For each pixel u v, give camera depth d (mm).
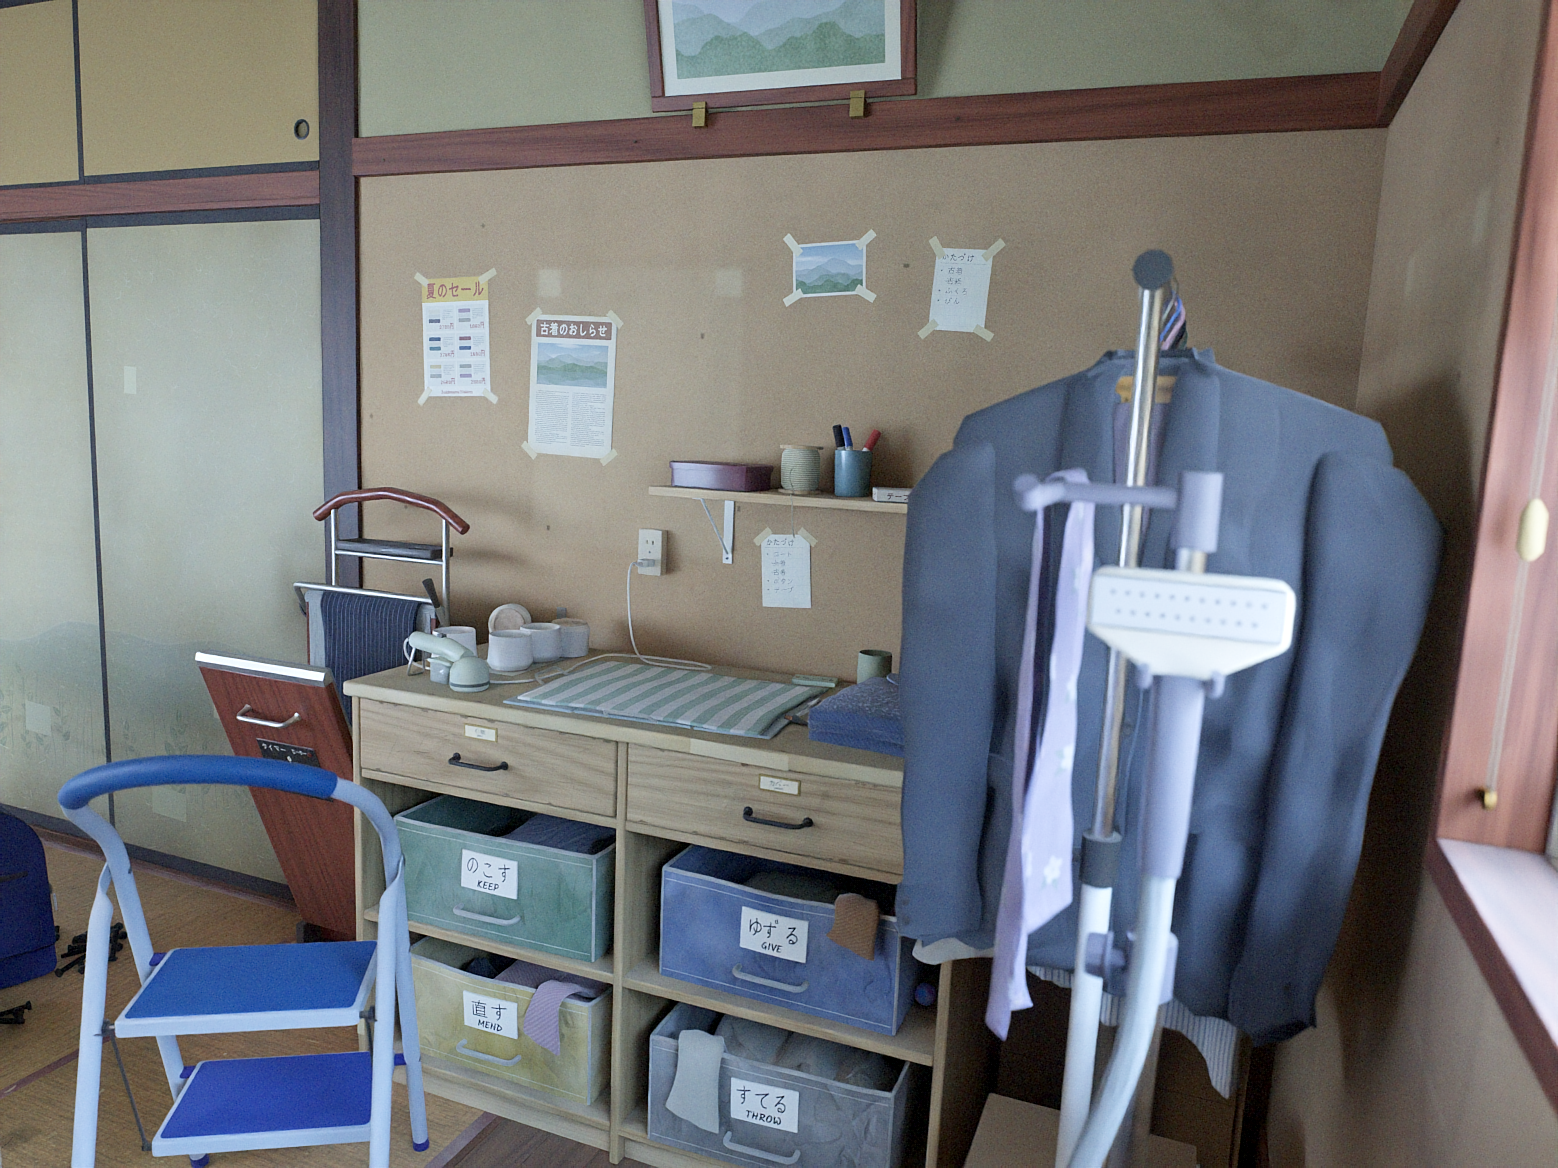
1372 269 1718
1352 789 960
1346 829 959
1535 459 808
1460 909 781
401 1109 1977
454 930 1940
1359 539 947
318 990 1488
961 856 1254
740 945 1740
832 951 1685
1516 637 813
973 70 1910
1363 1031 1171
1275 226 1766
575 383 2282
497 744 1834
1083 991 1073
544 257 2274
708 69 2047
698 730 1724
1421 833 1005
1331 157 1725
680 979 1803
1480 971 719
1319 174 1734
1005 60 1888
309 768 1286
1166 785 761
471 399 2385
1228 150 1778
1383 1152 1015
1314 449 975
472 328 2360
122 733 2956
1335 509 957
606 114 2181
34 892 2293
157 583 2833
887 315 2021
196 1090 1634
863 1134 1674
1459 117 1156
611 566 2307
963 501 1187
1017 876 928
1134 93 1799
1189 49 1780
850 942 1644
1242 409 999
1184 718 753
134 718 2930
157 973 1509
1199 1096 1908
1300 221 1752
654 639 2290
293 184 2479
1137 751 1112
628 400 2243
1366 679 953
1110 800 1045
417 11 2314
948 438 2008
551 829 2032
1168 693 755
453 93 2306
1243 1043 1892
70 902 2717
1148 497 800
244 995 1465
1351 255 1732
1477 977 784
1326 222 1739
